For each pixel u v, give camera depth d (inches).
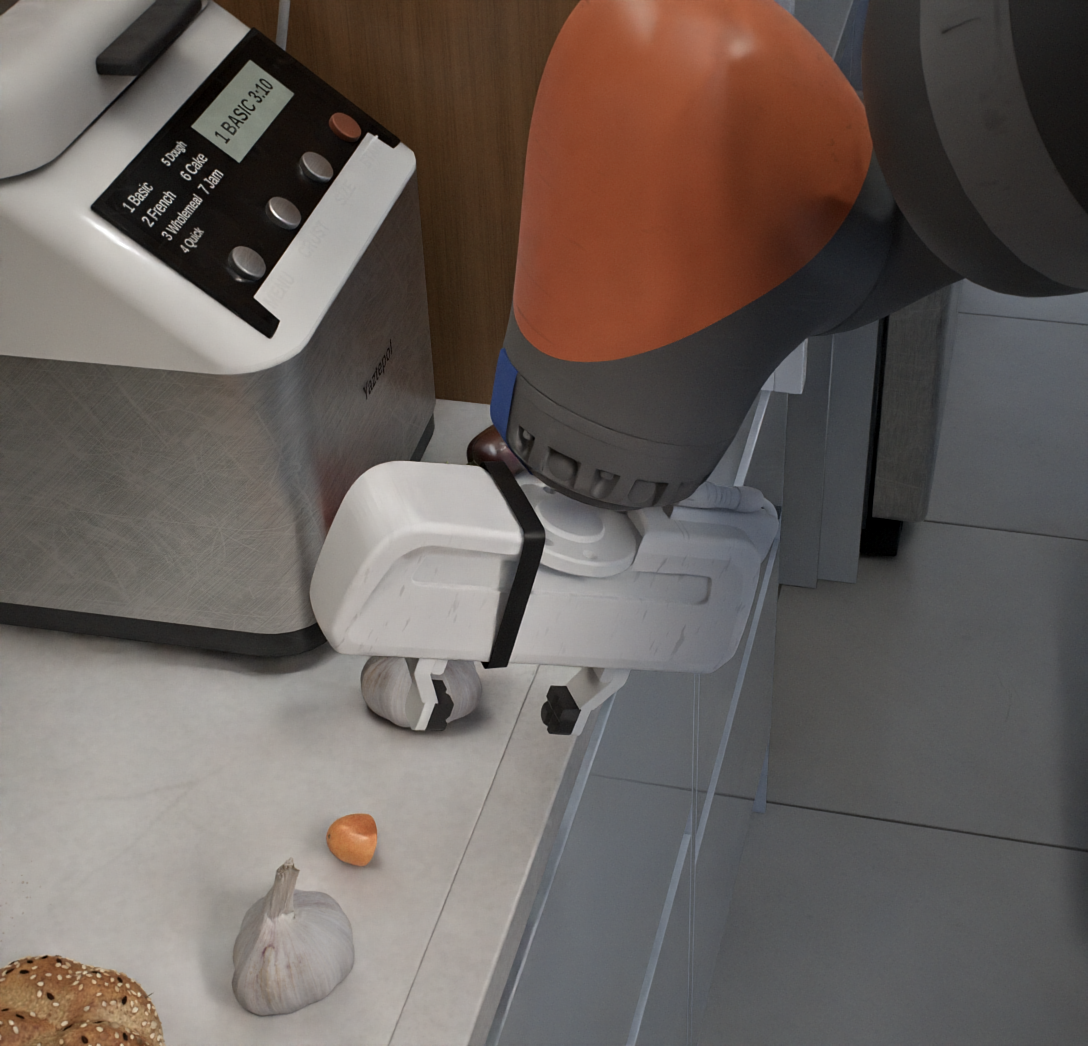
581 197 26.33
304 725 37.94
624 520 31.74
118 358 34.77
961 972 77.09
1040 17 19.45
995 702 90.41
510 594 30.18
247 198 36.64
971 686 91.42
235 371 34.41
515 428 28.94
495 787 36.29
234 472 35.83
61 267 33.80
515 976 35.66
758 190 25.55
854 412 91.95
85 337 34.65
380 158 40.38
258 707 38.44
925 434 93.77
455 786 36.35
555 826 36.43
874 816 84.55
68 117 34.07
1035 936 78.49
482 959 32.81
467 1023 31.68
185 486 36.32
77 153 34.40
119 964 33.02
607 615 31.61
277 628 38.18
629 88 25.43
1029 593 97.10
